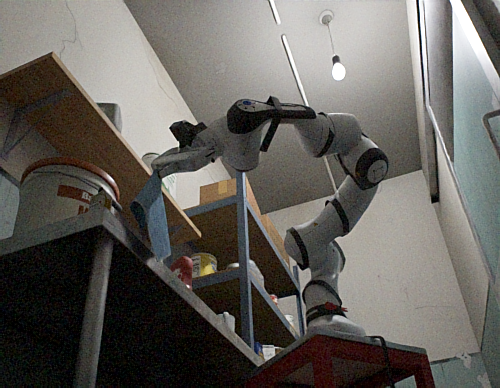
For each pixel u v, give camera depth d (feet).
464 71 4.973
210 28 8.475
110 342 4.450
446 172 8.273
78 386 2.517
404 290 10.519
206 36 8.600
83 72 6.248
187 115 9.757
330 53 9.016
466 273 8.708
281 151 11.115
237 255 8.727
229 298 7.322
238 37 8.647
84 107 4.840
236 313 7.776
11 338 4.118
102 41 6.950
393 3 8.257
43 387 4.341
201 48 8.795
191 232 6.750
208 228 7.980
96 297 2.803
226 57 8.977
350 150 4.495
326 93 9.789
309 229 4.768
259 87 9.583
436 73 6.382
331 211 4.781
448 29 5.165
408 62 9.266
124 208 6.227
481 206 5.680
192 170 3.675
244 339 6.008
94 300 2.790
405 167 11.789
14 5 5.191
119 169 5.615
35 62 4.402
